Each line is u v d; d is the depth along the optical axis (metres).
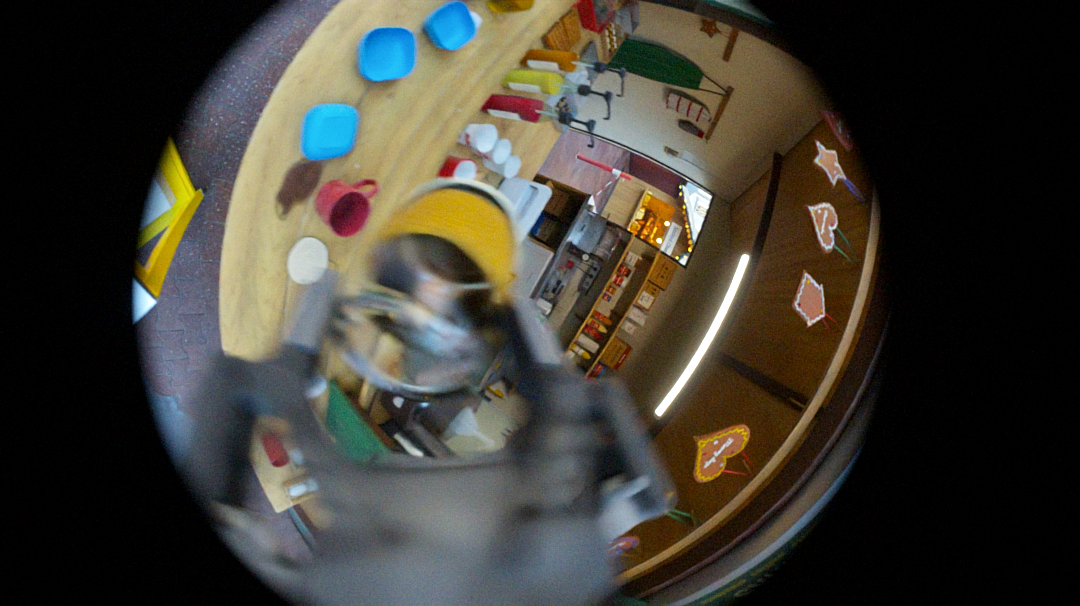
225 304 0.221
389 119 0.343
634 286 2.324
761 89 0.540
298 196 0.283
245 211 0.204
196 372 0.522
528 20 0.360
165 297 0.321
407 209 0.112
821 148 0.176
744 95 0.675
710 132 1.206
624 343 2.212
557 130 0.908
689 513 0.677
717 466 0.305
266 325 0.320
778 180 0.847
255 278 0.268
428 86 0.352
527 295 2.091
